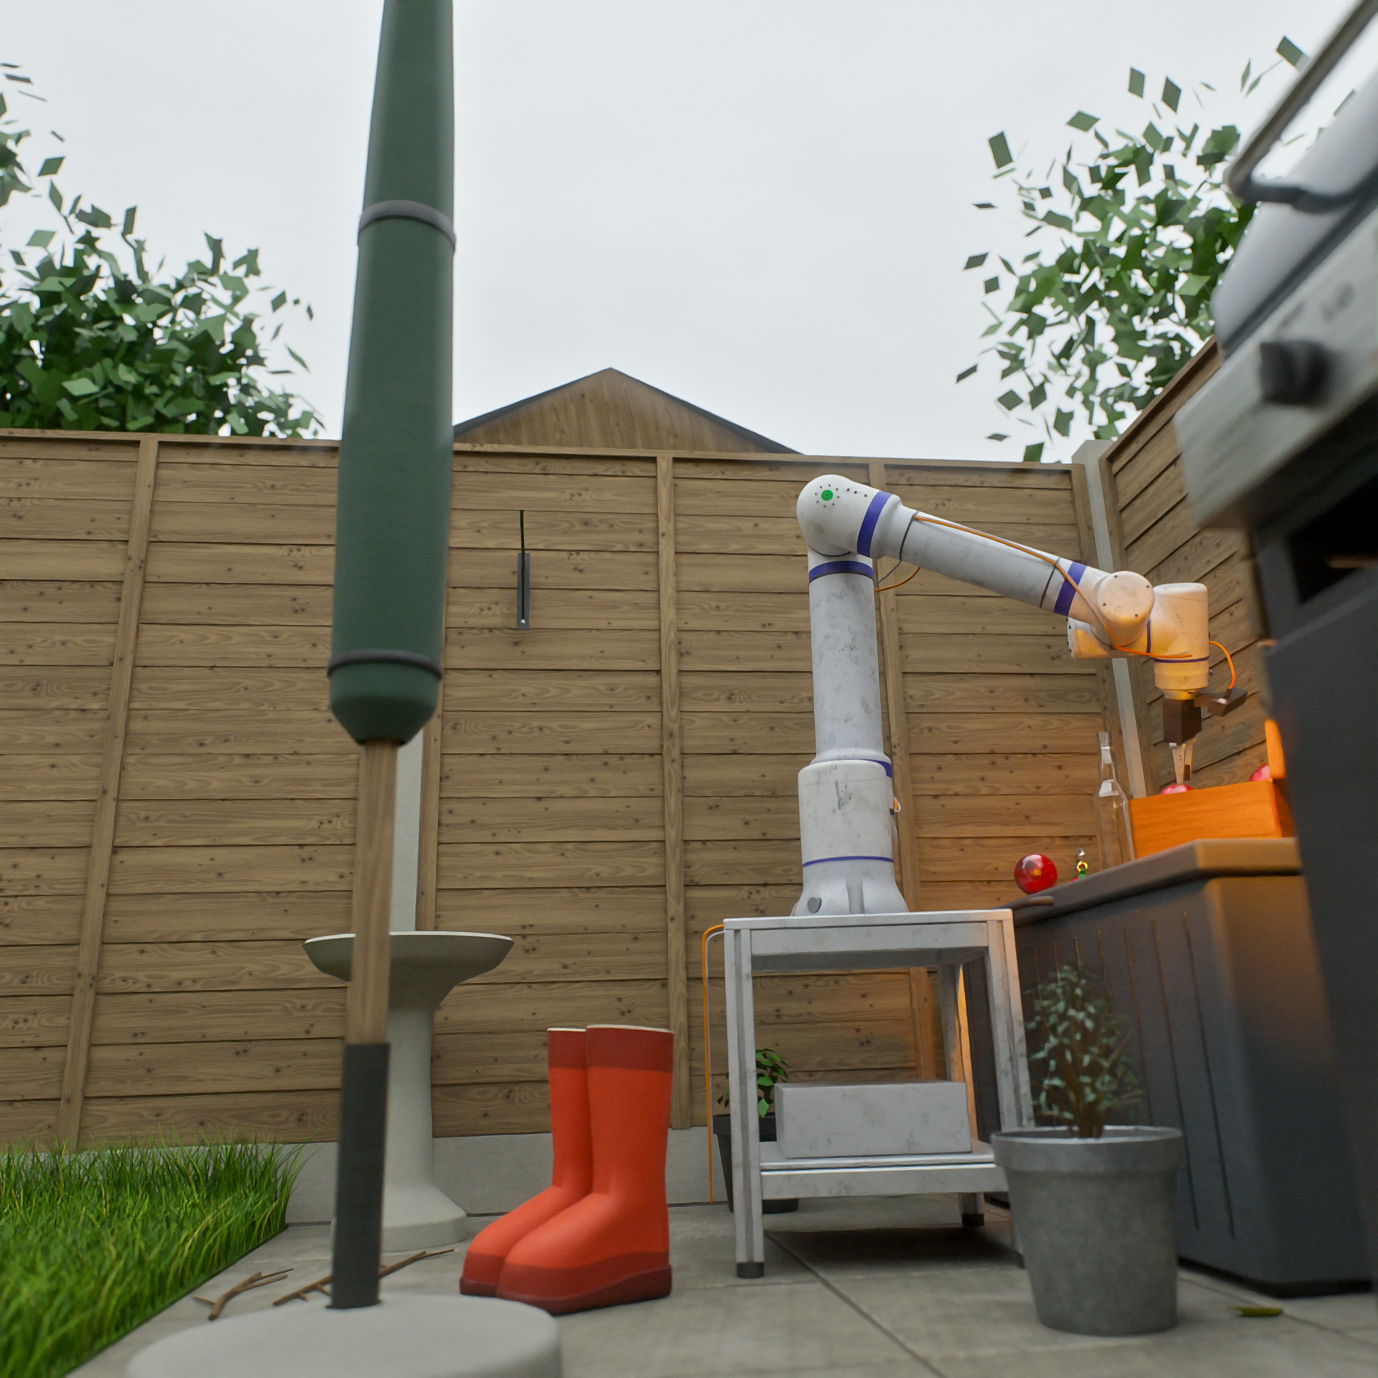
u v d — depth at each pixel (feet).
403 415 4.735
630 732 9.418
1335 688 2.939
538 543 9.789
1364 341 2.644
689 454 10.160
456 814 9.049
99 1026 8.302
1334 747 2.942
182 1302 5.467
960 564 7.228
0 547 9.220
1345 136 3.085
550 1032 5.774
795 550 10.068
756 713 9.599
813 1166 5.742
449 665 9.385
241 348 20.740
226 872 8.715
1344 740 2.905
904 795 9.496
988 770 9.709
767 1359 4.111
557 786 9.216
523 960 8.791
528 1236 5.074
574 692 9.463
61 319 17.878
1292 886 5.244
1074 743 9.876
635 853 9.139
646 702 9.514
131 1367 3.656
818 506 7.437
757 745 9.512
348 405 4.818
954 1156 5.780
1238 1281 5.144
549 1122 8.479
